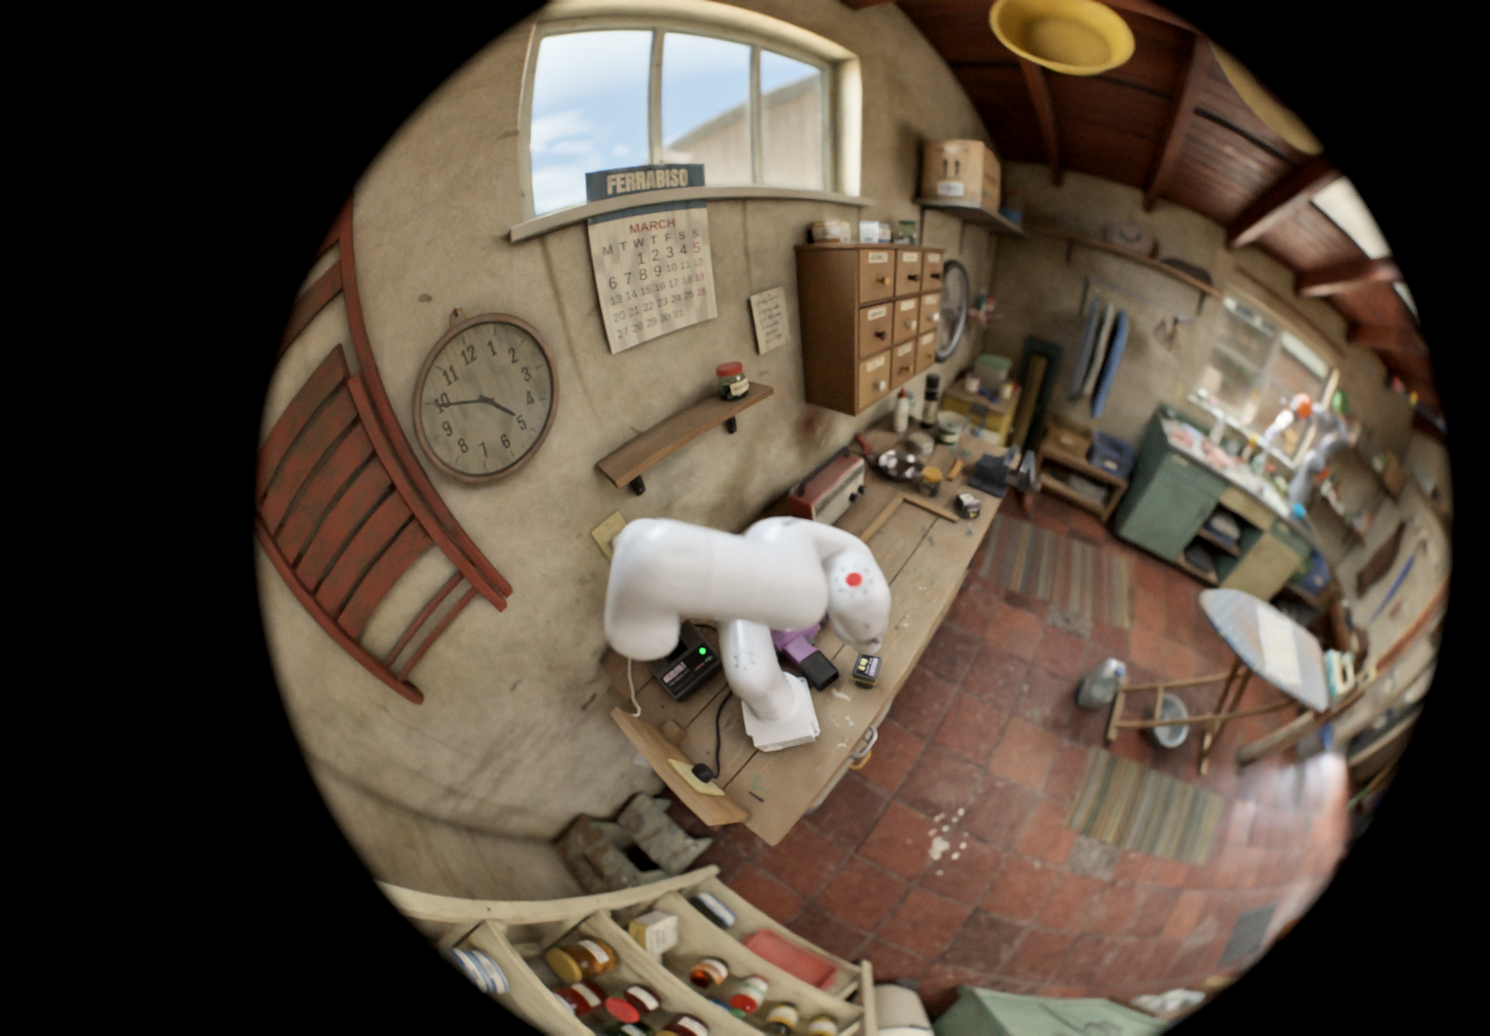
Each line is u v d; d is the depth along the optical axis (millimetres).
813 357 877
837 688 665
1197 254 972
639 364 530
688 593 253
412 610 236
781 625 319
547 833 522
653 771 990
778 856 920
